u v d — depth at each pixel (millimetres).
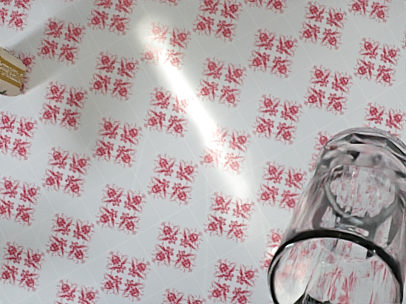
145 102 635
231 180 632
